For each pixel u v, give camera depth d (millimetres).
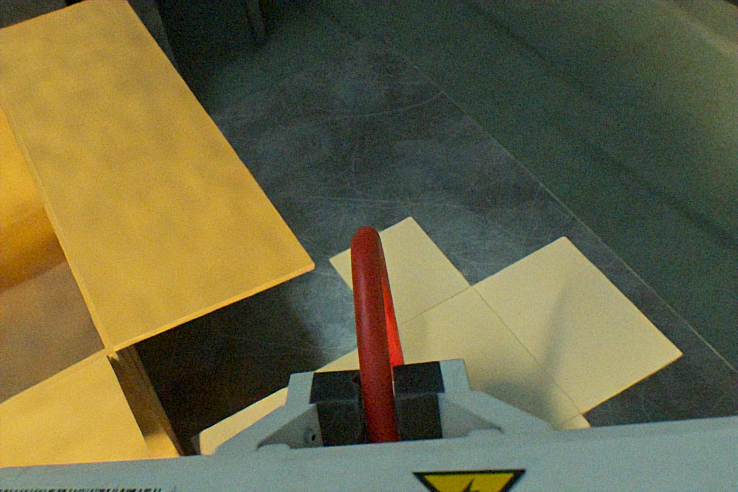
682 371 503
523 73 1840
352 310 592
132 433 387
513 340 544
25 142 522
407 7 2075
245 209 460
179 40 2231
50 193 488
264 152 709
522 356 536
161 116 522
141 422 463
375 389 170
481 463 119
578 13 1909
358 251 187
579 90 1768
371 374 171
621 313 535
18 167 694
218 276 430
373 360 171
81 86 553
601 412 502
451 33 1977
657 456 112
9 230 726
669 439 115
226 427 560
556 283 561
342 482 121
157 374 602
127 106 533
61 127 527
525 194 613
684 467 109
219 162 487
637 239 1517
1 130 664
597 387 510
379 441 173
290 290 616
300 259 431
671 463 110
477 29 1963
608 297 545
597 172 1629
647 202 1559
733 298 1400
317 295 607
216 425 563
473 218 613
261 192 467
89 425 394
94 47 581
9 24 1823
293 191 674
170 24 2286
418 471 120
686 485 105
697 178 1561
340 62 752
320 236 639
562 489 110
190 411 577
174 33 2256
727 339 1360
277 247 438
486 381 532
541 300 556
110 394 400
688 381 499
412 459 123
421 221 623
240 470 130
